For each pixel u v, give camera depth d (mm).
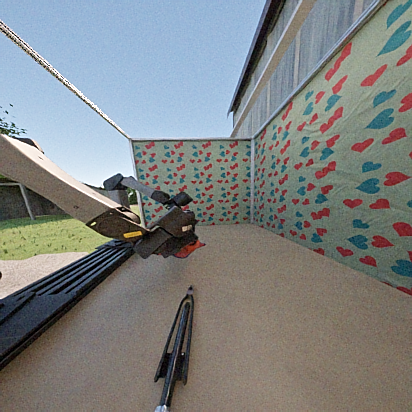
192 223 249
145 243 234
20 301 248
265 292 302
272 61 414
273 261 443
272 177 751
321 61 414
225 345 197
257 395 146
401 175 280
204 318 242
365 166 338
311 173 497
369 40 313
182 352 182
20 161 155
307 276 356
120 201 574
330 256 447
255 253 510
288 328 219
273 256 479
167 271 405
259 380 158
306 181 522
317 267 397
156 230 241
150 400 146
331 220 435
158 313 256
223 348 193
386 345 190
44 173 164
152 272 402
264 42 1050
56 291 297
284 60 846
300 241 576
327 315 240
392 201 296
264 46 1113
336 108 395
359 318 232
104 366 177
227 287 323
